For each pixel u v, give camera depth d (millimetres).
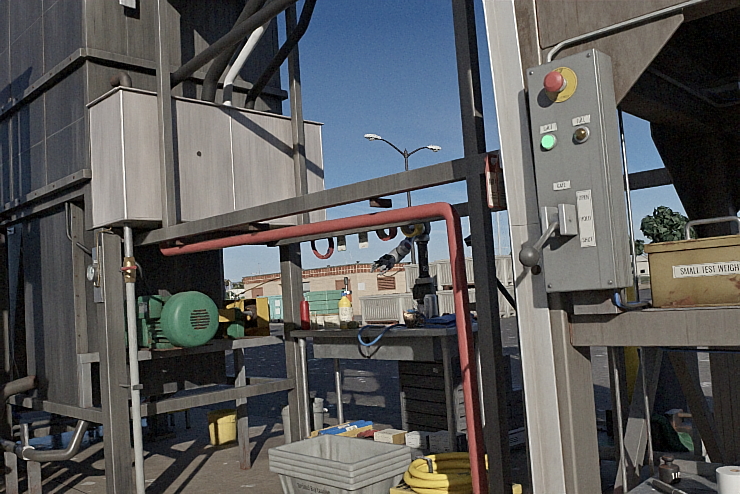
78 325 3617
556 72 1288
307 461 3106
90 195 3384
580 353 1439
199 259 4216
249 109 3680
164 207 3200
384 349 3624
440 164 2034
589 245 1277
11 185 4224
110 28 3534
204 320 3449
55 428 4759
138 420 3146
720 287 1237
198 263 4208
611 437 3367
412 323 3471
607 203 1254
